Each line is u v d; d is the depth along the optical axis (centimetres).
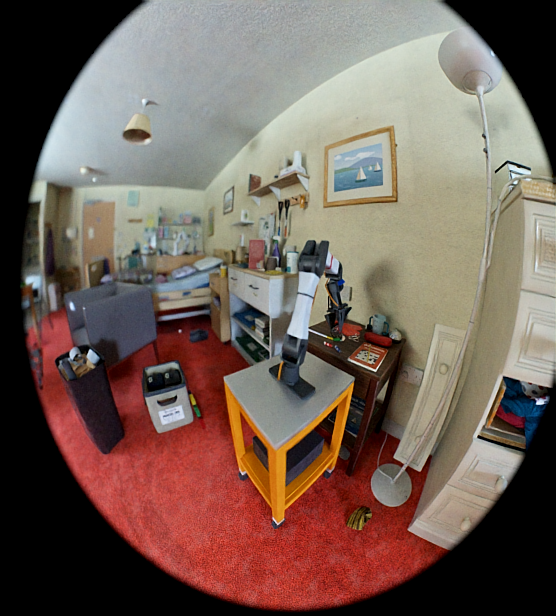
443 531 22.8
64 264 189.0
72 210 190.3
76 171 140.9
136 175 253.4
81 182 180.8
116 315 90.3
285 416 45.7
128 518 24.2
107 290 115.7
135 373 120.1
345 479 68.6
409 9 35.2
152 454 62.4
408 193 83.7
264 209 196.9
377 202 98.3
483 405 29.3
